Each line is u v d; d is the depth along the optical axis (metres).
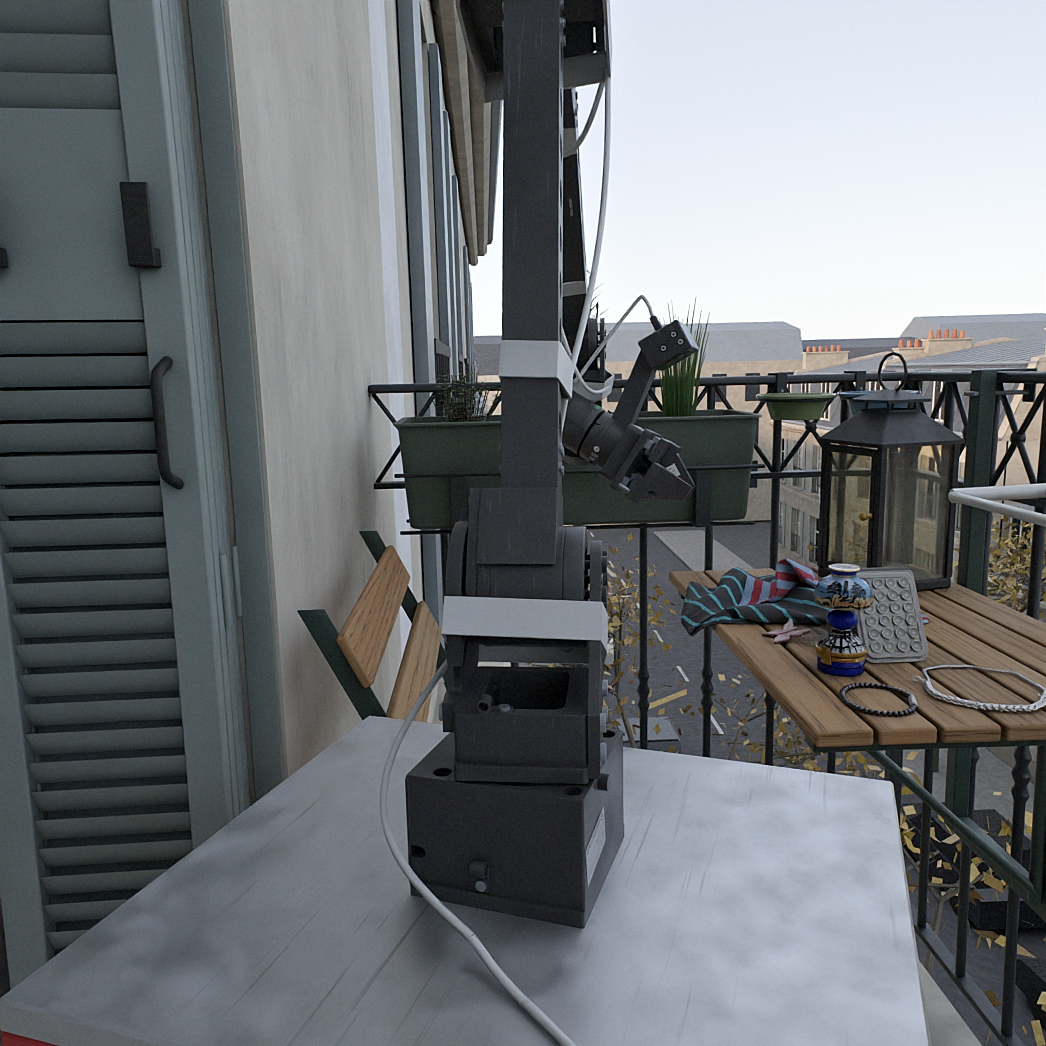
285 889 0.470
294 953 0.419
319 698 0.911
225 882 0.478
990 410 1.151
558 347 0.486
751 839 0.509
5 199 0.619
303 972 0.406
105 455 0.650
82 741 0.690
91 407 0.649
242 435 0.712
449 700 0.456
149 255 0.612
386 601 0.940
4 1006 0.396
